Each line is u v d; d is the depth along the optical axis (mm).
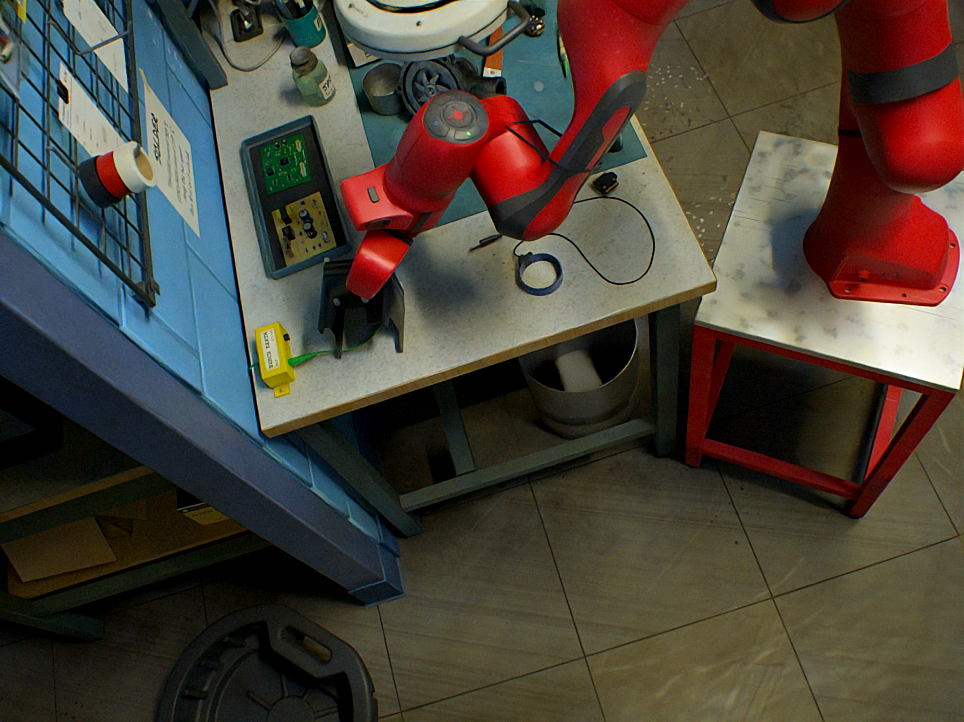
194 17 1714
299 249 1379
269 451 1315
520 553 1894
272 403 1273
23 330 785
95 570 1744
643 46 849
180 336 1107
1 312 755
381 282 1074
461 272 1308
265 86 1571
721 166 2230
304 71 1447
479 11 875
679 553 1826
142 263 1058
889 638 1671
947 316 1223
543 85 1436
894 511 1775
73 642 2007
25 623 1769
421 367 1250
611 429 1776
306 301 1341
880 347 1223
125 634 1991
